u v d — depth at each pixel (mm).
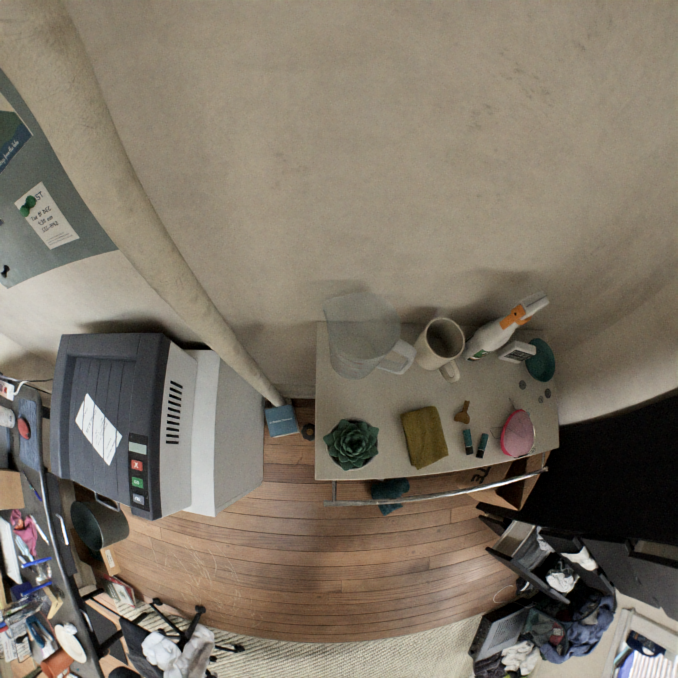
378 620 872
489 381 526
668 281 232
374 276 407
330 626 855
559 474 724
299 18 74
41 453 414
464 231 299
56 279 328
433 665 669
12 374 620
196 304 315
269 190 251
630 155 87
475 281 403
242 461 808
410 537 1047
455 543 1029
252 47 97
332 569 987
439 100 144
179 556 944
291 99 153
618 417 565
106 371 467
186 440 544
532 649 463
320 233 319
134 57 64
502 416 503
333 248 346
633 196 133
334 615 887
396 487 1049
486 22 50
